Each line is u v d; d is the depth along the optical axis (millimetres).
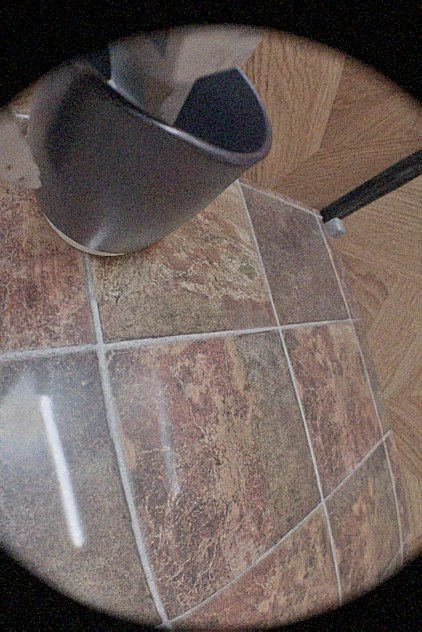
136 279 149
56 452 104
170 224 102
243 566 139
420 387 283
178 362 151
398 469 295
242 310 197
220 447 153
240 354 183
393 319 302
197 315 169
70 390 114
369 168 270
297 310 243
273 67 146
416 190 269
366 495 236
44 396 107
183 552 122
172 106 73
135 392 132
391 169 270
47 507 95
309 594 161
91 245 114
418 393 285
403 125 208
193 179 77
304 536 174
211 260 191
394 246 295
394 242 294
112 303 137
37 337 111
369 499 238
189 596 116
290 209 293
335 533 195
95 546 101
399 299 296
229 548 137
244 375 180
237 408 169
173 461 134
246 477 158
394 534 256
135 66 53
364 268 324
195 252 184
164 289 159
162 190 79
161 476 128
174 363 150
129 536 110
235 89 102
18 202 119
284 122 194
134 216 90
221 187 89
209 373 163
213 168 74
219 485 146
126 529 110
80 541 98
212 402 158
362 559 209
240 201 236
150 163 69
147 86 55
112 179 74
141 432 128
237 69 98
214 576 127
